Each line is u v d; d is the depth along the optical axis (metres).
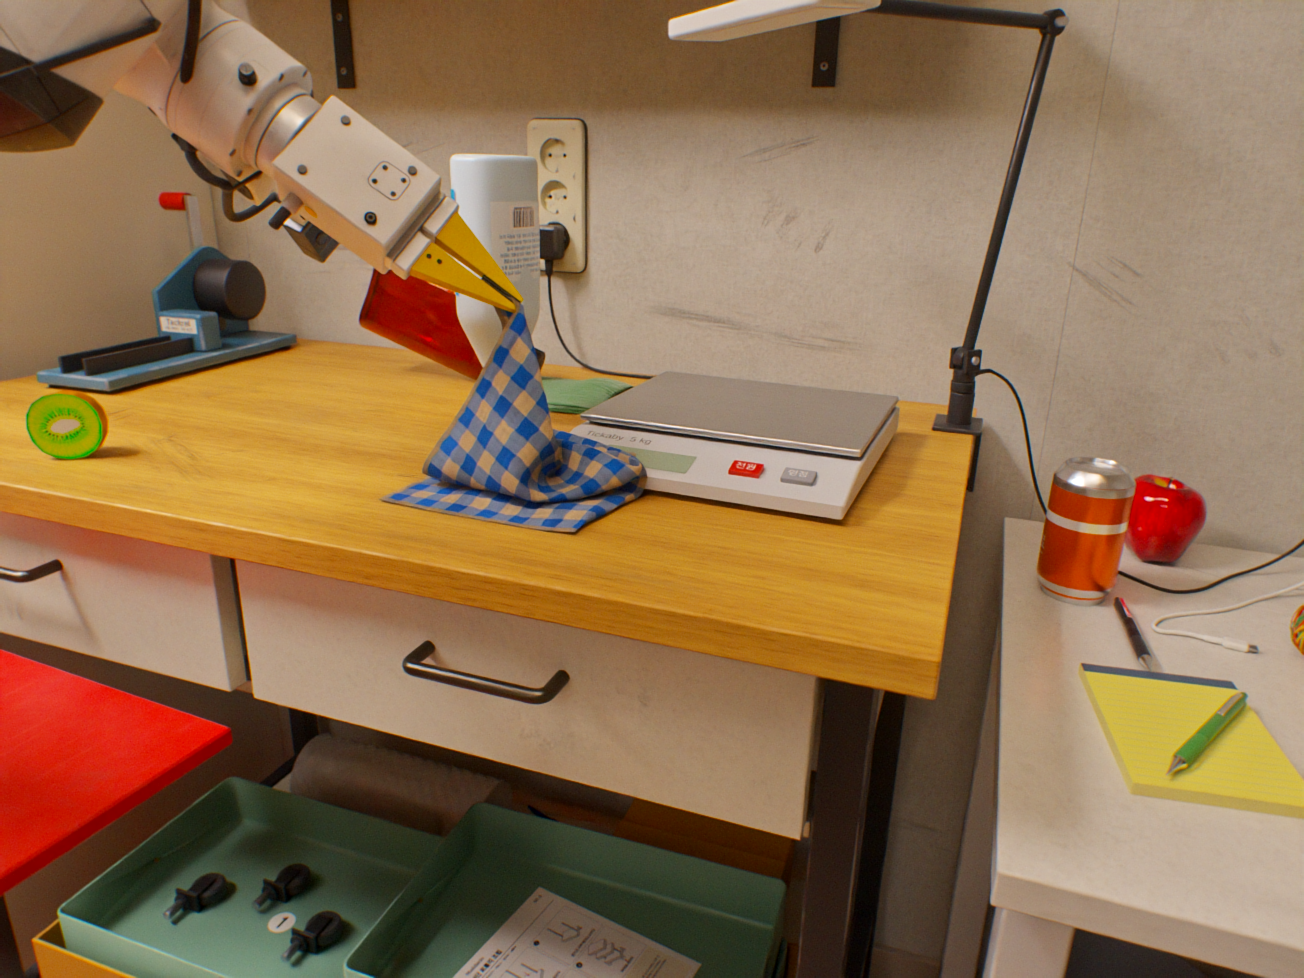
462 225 0.644
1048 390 0.975
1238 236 0.874
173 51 0.567
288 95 0.597
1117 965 1.047
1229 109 0.847
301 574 0.638
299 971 1.021
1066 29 0.871
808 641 0.493
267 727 1.524
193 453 0.766
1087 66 0.874
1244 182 0.860
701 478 0.681
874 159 0.964
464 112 1.106
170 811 1.351
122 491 0.675
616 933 0.992
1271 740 0.604
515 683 0.601
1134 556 0.918
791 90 0.972
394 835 1.160
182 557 0.674
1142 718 0.624
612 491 0.680
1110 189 0.899
